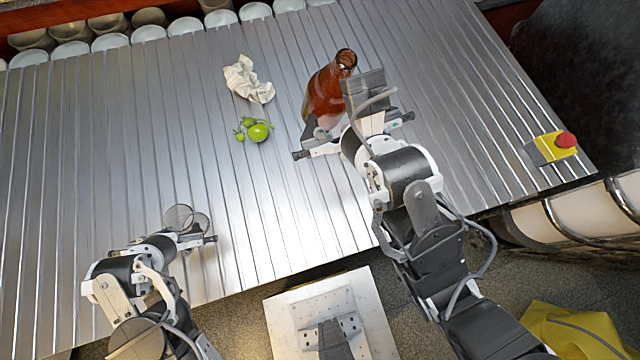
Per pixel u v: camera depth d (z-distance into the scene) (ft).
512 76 2.515
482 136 2.275
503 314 0.841
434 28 2.754
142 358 0.975
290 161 2.157
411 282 1.032
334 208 2.024
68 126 2.233
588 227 2.673
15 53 3.590
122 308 0.998
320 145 1.110
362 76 0.826
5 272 1.843
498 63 2.569
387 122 1.147
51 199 2.007
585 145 2.481
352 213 2.013
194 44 2.616
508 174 2.152
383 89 0.775
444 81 2.481
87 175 2.081
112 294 0.999
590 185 2.437
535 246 3.378
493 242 0.945
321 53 2.572
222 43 2.593
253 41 2.610
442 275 1.009
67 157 2.132
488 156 2.213
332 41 2.682
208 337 3.894
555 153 2.030
